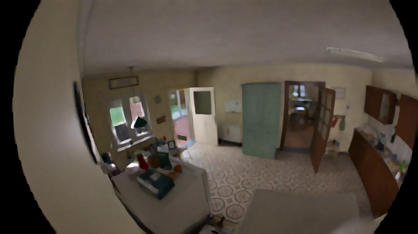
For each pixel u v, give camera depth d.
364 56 0.693
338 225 0.129
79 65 0.708
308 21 0.581
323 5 0.335
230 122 4.107
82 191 0.063
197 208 0.794
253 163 3.026
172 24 0.710
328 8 0.338
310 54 1.648
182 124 6.564
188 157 3.550
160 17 0.577
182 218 0.632
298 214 0.294
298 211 0.309
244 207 1.733
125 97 2.377
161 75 3.118
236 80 3.672
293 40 1.080
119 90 2.133
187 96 4.349
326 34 0.696
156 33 0.803
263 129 3.029
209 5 0.531
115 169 1.006
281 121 3.224
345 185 1.250
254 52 1.875
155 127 3.030
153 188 0.588
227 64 3.503
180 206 0.629
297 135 4.095
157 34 0.827
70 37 0.142
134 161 2.097
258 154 3.245
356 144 1.711
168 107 3.390
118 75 2.074
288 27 0.767
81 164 0.123
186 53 1.682
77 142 0.161
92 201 0.075
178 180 0.775
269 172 2.570
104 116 1.844
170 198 0.603
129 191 0.595
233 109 3.940
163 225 0.479
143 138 2.746
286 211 0.333
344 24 0.404
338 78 2.093
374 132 1.184
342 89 2.073
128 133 2.426
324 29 0.617
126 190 0.597
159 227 0.450
